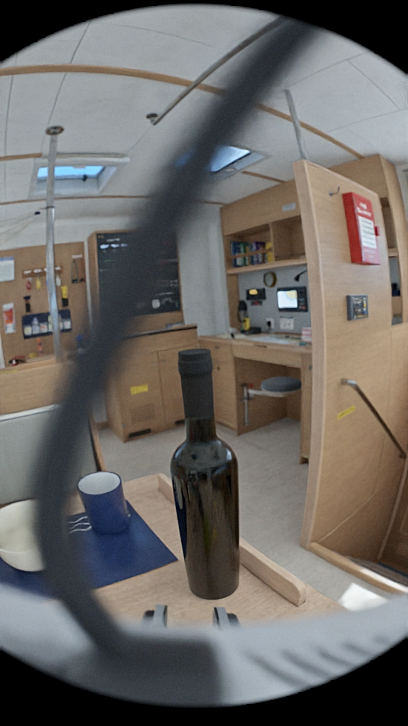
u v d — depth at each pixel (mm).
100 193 2035
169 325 2872
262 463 2138
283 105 1047
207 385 301
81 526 498
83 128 1130
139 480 677
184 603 328
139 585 364
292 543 1291
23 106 797
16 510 444
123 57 662
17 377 1078
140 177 1921
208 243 3434
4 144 1041
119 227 2902
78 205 2293
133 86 865
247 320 2824
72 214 2504
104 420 3040
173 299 2983
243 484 1900
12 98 713
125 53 641
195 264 3380
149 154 1567
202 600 332
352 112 1003
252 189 2350
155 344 2698
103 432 2925
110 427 2985
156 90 918
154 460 2327
